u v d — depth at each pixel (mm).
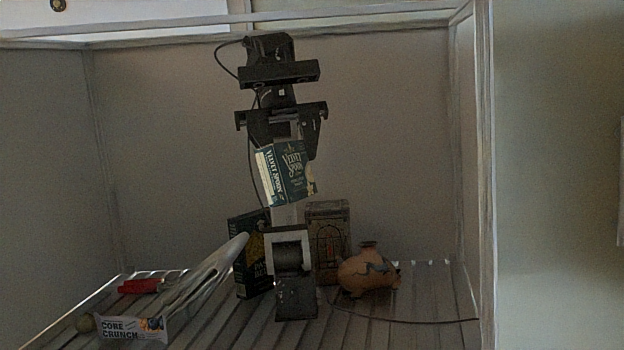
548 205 1714
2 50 1197
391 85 1476
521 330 1810
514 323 1806
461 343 1137
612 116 1642
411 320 1223
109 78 1509
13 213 1207
